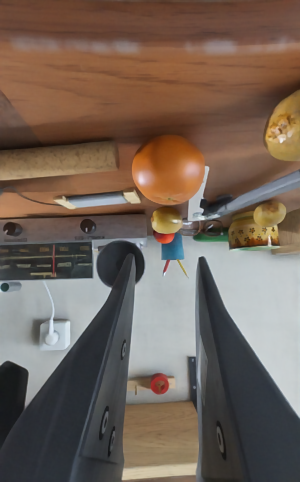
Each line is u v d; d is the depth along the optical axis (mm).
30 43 107
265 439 52
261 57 117
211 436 75
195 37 110
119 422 92
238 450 51
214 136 182
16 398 86
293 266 711
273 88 136
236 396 58
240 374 61
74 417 56
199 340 93
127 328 95
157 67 119
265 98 144
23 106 143
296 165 242
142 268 400
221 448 62
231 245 447
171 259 649
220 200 344
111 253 412
